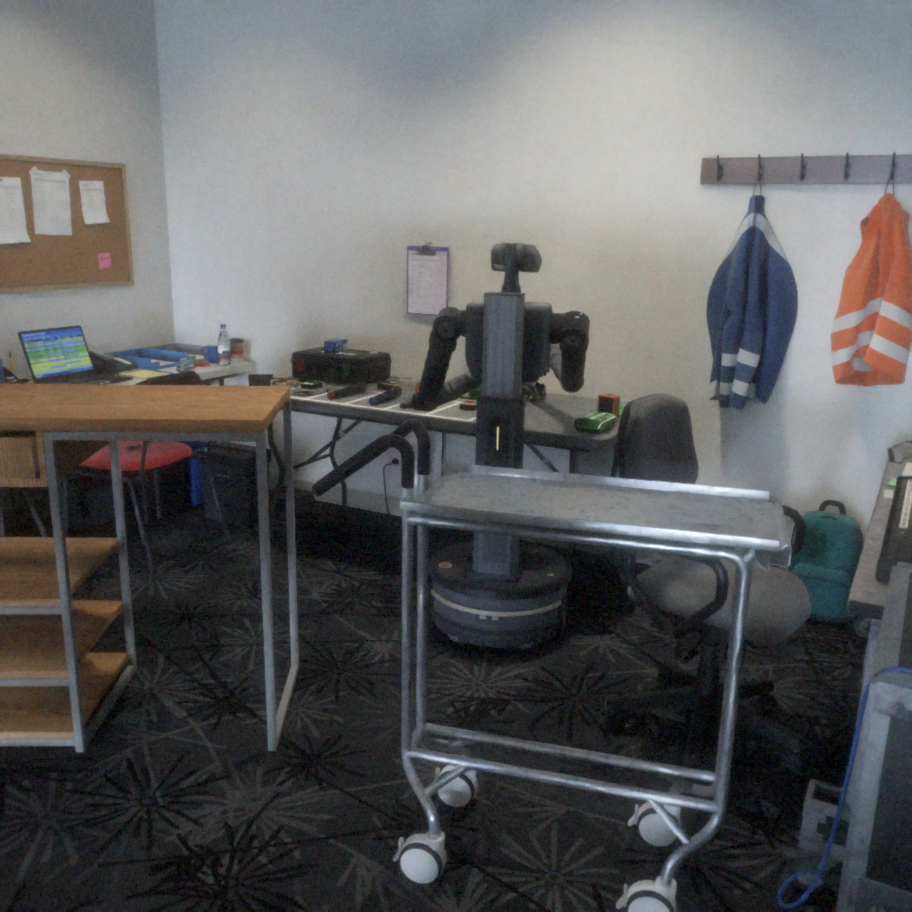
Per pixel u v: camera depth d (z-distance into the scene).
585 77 3.769
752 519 1.867
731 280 3.548
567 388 3.439
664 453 2.659
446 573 3.258
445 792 2.358
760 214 3.508
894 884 1.333
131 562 4.013
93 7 4.440
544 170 3.940
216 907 2.014
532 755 2.610
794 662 3.196
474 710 2.845
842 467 3.617
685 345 3.812
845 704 2.920
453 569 3.297
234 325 4.974
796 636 3.400
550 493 2.023
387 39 4.162
